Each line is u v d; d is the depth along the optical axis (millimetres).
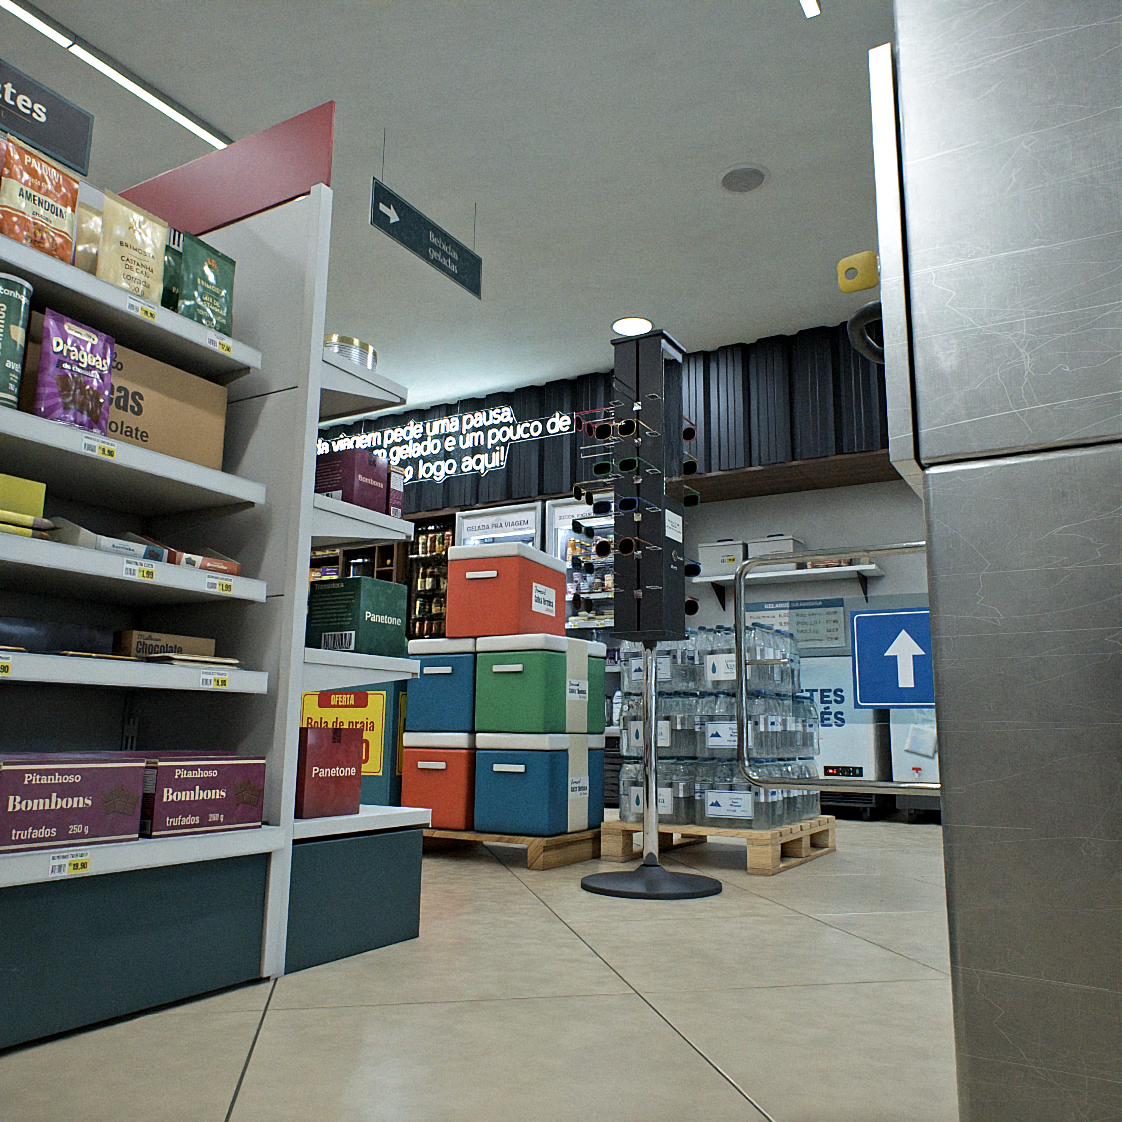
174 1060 1222
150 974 1414
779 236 4397
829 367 5313
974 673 431
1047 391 435
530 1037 1332
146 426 1684
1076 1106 385
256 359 1857
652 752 2692
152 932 1422
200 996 1515
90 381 1528
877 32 3116
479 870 2930
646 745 2699
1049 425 432
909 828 4444
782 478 5586
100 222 1712
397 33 3147
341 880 1789
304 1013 1432
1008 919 408
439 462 6546
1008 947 406
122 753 1464
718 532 6157
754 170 3880
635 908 2324
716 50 3207
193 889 1491
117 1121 1030
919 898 2520
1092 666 408
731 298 5027
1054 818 406
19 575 1538
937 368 462
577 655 3278
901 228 485
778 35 3134
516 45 3195
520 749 3110
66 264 1520
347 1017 1415
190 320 1724
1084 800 401
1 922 1234
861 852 3504
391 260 4666
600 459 5981
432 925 2092
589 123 3599
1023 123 460
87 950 1332
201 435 1788
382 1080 1161
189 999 1497
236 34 3160
